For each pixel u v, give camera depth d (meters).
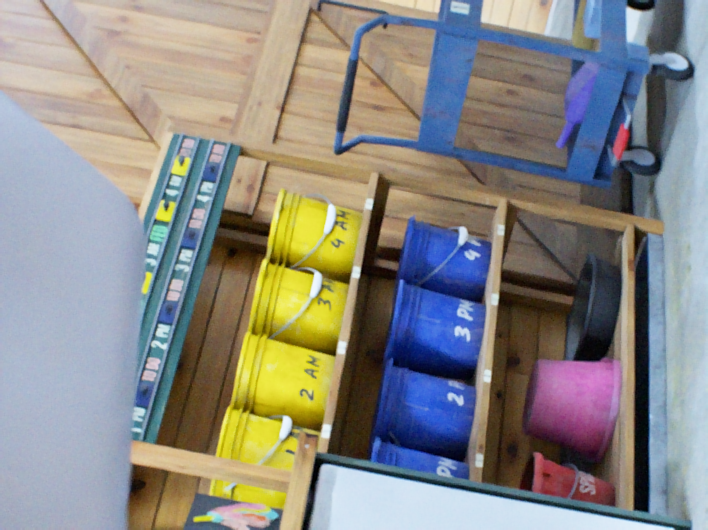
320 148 5.070
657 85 5.094
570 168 4.686
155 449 3.665
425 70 5.465
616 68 4.425
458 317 4.237
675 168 4.541
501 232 4.407
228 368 4.431
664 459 3.922
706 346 3.749
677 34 4.896
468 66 4.472
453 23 4.398
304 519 3.657
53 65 5.155
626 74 4.482
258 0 5.603
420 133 4.656
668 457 3.921
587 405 4.129
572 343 4.638
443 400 4.049
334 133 5.136
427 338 4.215
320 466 3.520
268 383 4.001
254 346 4.040
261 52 5.353
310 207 4.435
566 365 4.198
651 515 3.540
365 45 5.481
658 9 5.341
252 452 3.801
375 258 4.775
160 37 5.355
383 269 4.755
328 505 3.386
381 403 4.008
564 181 5.160
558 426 4.153
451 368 4.258
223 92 5.195
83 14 5.381
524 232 4.947
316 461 3.509
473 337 4.227
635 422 4.401
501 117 5.347
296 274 4.283
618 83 4.456
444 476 3.522
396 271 4.755
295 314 4.218
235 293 4.637
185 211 4.252
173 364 3.859
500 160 4.700
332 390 3.890
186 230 4.190
